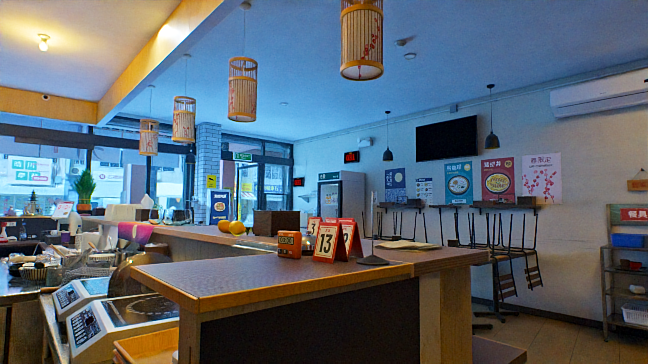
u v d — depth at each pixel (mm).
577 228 3905
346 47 1668
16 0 2631
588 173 3857
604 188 3745
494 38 3156
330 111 5546
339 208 5851
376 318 701
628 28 2966
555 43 3241
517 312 4143
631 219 3554
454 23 2908
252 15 2811
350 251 885
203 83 4347
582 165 3901
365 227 6240
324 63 3724
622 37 3120
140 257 1401
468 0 2588
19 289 1875
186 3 2536
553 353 3068
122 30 3064
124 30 3064
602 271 3400
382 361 707
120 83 4073
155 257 1434
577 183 3927
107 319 1019
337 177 5932
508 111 4521
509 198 4454
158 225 2371
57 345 1144
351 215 6009
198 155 6373
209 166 6272
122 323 983
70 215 4200
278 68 3866
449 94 4690
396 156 5813
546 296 4095
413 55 3473
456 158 5020
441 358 851
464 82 4246
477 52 3438
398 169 5767
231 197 10348
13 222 4585
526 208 4303
